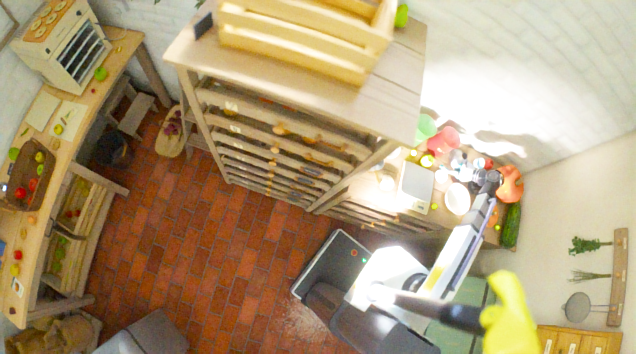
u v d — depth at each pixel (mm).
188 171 1988
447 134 1247
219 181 2022
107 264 1664
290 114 869
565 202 1100
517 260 1331
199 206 1943
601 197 863
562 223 1084
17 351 923
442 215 1306
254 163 1310
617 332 505
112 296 1610
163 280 1745
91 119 1163
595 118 806
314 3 733
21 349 872
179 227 1871
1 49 634
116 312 1585
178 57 607
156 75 1666
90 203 1534
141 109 1813
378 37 506
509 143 1288
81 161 1696
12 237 827
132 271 1703
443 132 1251
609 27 445
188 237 1868
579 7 469
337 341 1891
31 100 1002
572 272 918
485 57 866
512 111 1060
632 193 677
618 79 573
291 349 1812
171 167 1966
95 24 963
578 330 661
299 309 1903
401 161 1330
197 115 949
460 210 1303
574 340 631
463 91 1090
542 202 1276
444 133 1249
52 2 734
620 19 393
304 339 1851
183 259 1820
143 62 1450
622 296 579
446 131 1253
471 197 1376
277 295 1902
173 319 1685
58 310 1096
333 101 661
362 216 1727
